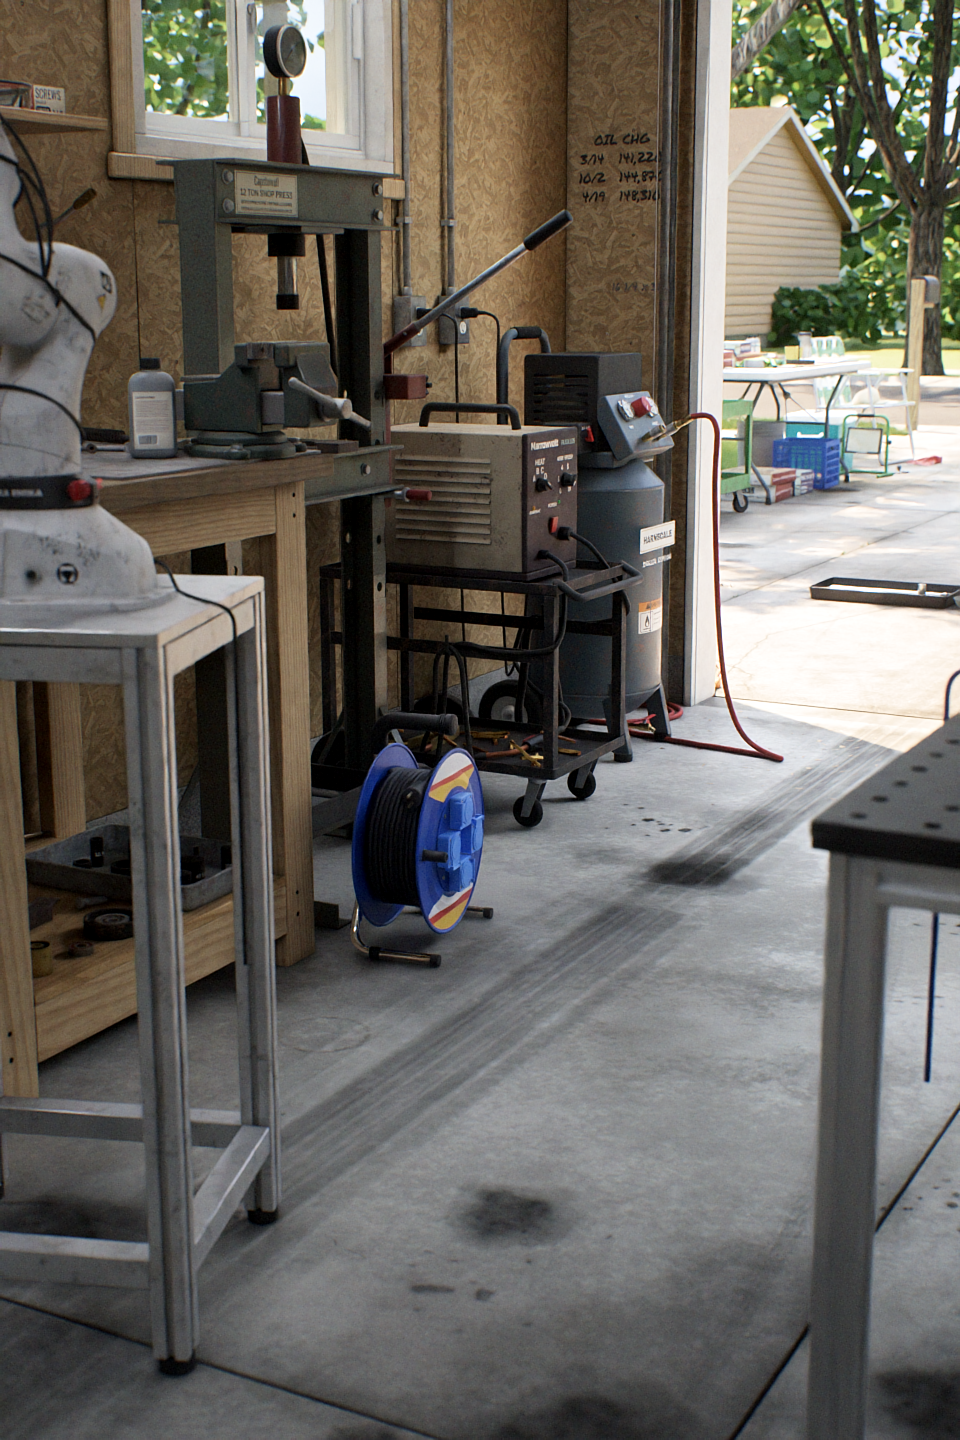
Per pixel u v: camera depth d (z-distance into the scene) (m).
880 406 12.751
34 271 1.971
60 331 2.037
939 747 1.525
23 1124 2.438
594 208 5.286
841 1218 1.387
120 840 3.436
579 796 4.431
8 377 2.048
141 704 1.916
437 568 4.200
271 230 3.544
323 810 3.745
